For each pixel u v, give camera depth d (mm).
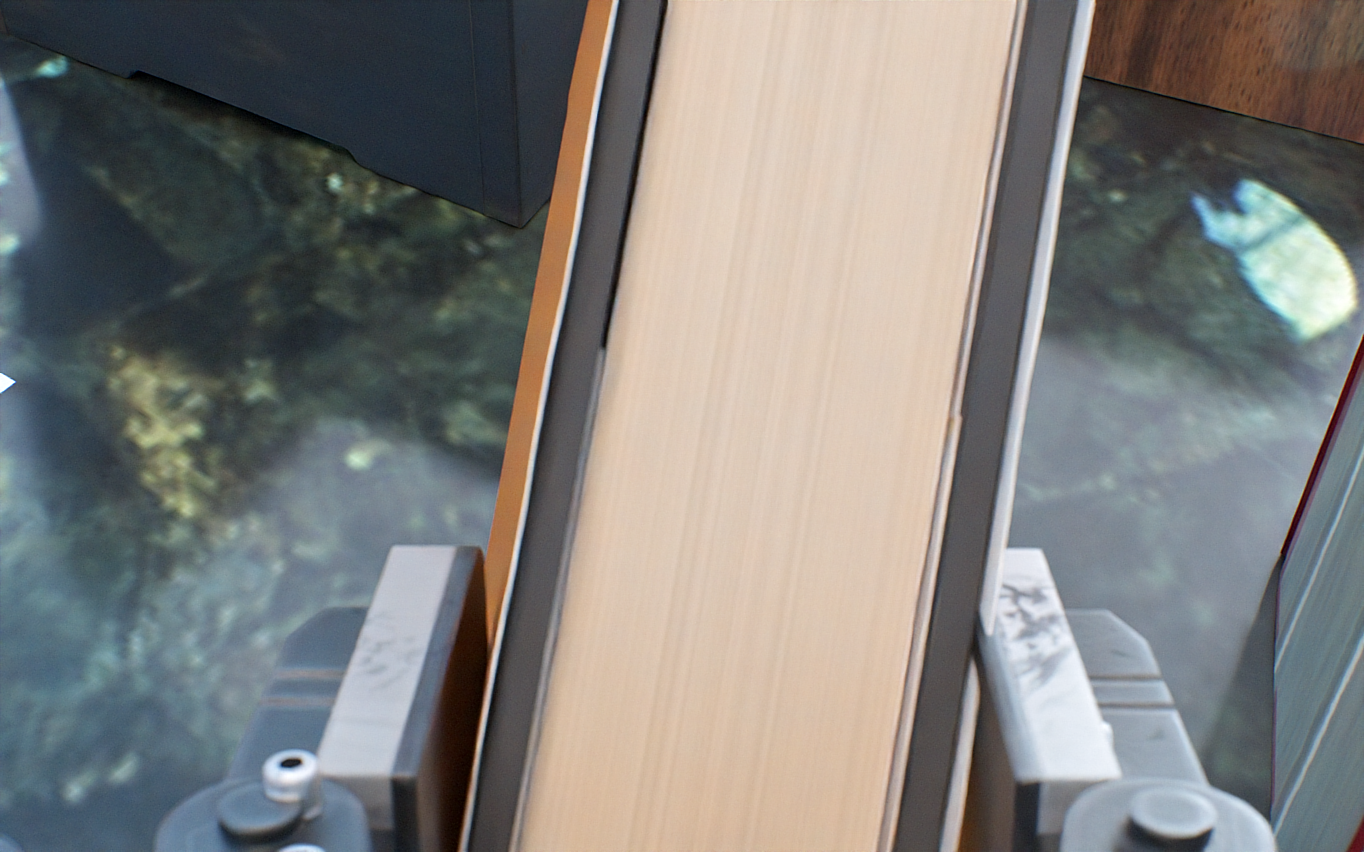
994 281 144
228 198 616
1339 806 402
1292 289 603
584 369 140
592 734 143
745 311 146
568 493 140
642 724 143
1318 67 639
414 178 618
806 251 146
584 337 140
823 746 144
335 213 613
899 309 147
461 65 575
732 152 146
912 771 142
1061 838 123
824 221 147
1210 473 549
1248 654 505
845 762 145
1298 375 577
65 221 606
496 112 581
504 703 138
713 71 146
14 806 463
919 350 147
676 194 145
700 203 146
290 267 595
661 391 144
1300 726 456
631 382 144
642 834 143
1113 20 655
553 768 142
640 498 144
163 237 603
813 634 145
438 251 602
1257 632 511
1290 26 633
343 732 127
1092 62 669
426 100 592
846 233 147
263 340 573
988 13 149
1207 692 497
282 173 626
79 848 456
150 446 543
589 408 143
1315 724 440
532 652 139
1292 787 453
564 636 143
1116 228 620
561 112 605
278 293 587
